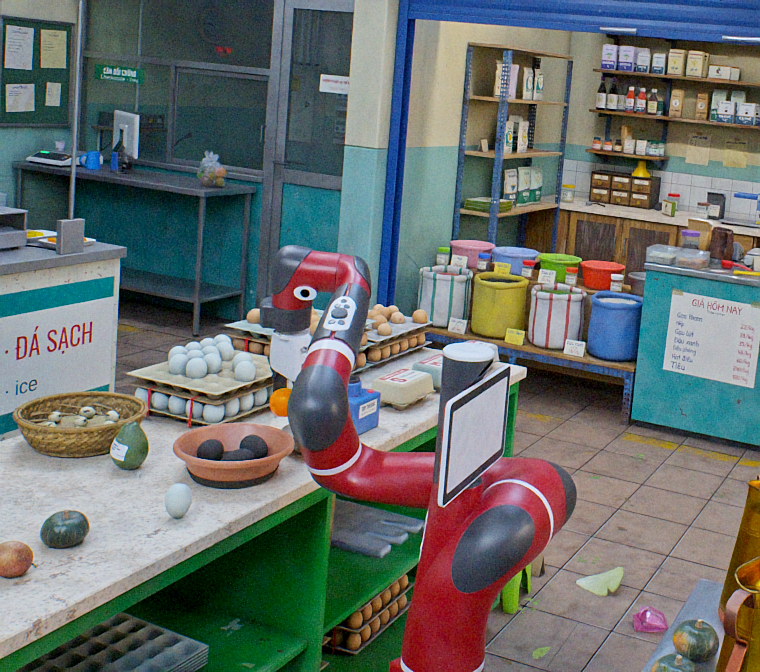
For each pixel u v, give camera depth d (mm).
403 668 1641
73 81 6766
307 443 1813
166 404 2332
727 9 4739
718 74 7060
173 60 6502
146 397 2343
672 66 7156
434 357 2809
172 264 6611
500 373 1696
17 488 1901
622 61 7274
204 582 2297
